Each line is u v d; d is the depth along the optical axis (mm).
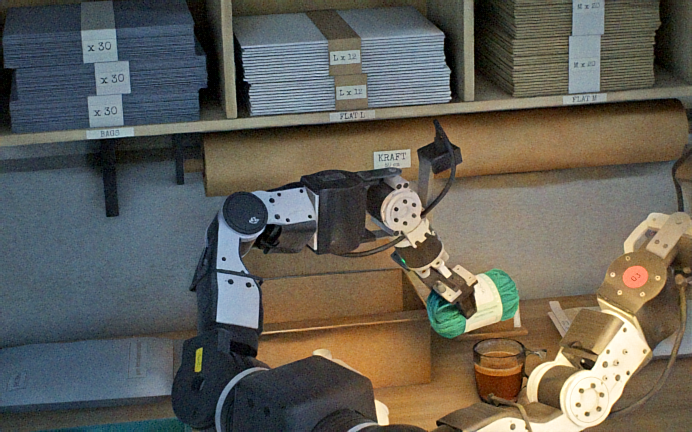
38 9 2601
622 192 2929
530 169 2734
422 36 2502
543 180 2898
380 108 2518
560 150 2711
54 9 2596
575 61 2550
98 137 2460
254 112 2497
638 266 1766
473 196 2886
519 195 2899
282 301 2733
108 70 2440
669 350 2658
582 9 2526
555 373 1754
